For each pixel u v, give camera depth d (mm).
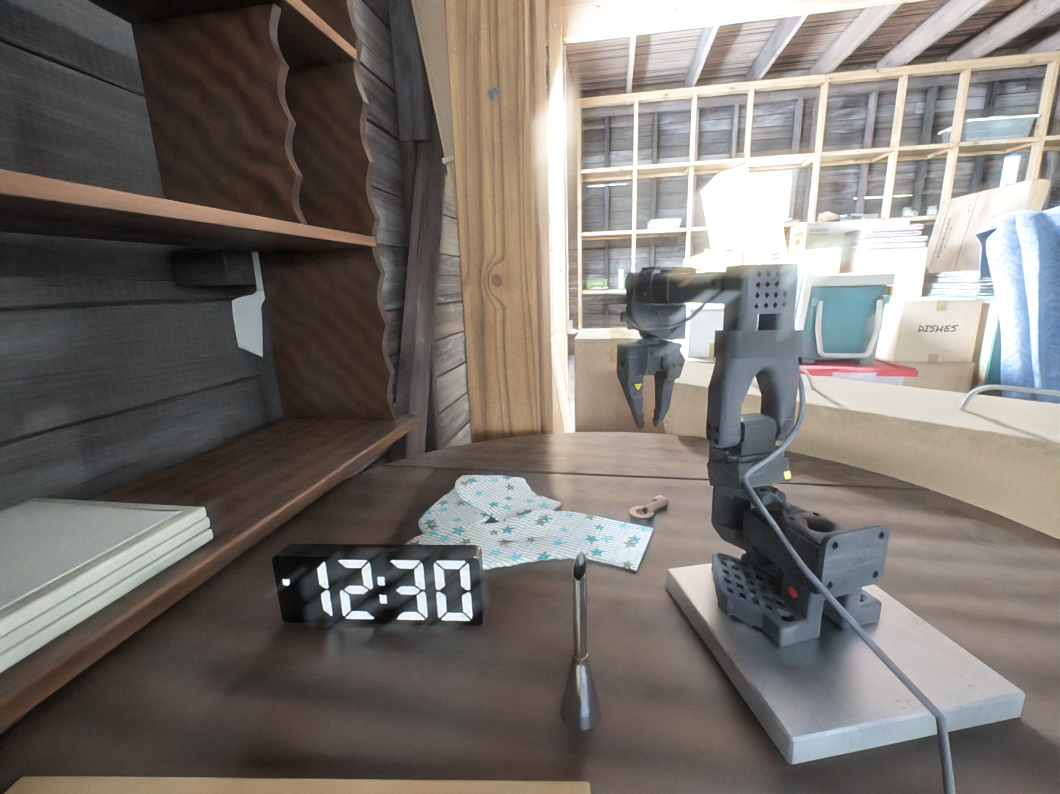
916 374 2006
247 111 575
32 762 259
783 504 343
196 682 309
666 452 700
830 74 4675
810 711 256
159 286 718
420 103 1467
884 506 515
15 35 545
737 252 2734
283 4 545
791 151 5352
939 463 556
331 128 717
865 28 4003
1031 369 2334
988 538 448
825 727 247
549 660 319
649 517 495
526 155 796
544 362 920
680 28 3144
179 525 407
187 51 572
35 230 451
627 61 4878
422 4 1260
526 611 367
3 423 536
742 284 331
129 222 419
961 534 456
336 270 767
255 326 871
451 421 2025
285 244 661
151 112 597
